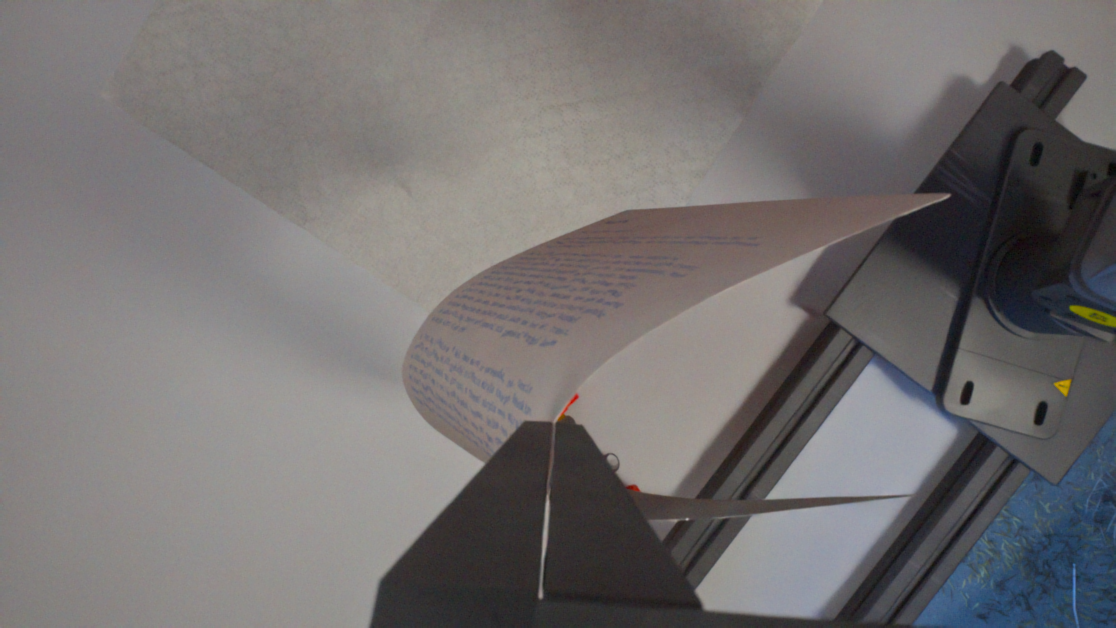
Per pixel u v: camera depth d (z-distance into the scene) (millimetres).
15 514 573
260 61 562
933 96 554
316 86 561
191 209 566
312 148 562
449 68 559
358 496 568
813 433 530
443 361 318
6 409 572
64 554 573
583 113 558
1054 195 508
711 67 555
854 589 562
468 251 562
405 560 103
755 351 560
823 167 556
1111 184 373
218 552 571
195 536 571
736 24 554
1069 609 1437
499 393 243
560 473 147
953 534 535
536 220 560
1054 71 522
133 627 573
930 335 521
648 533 119
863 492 561
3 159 568
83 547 573
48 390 571
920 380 522
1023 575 1435
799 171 557
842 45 554
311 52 561
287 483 569
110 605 573
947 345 521
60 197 567
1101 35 551
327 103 561
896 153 555
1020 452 522
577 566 104
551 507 127
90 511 572
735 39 555
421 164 561
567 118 558
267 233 565
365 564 569
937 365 522
